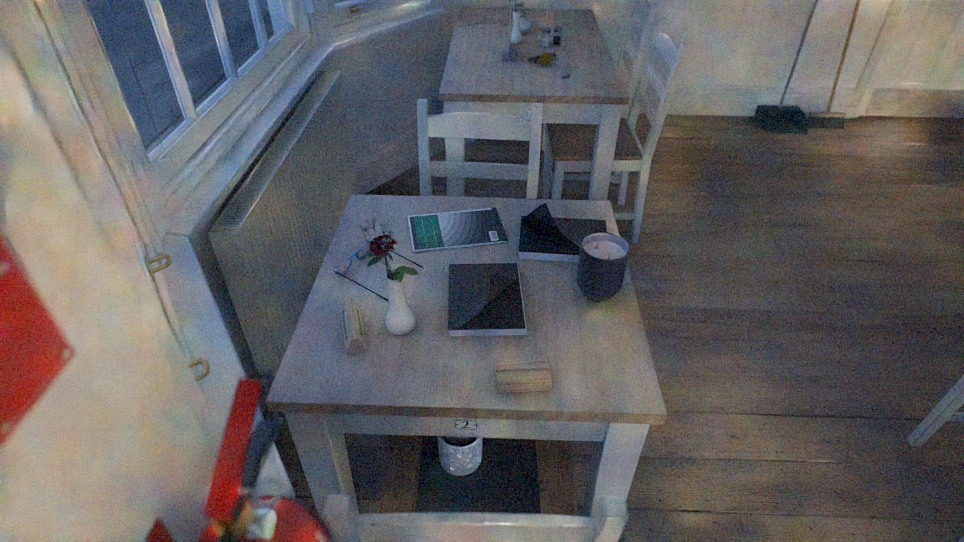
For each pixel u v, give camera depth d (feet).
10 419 1.255
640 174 7.935
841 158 10.935
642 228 9.022
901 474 5.678
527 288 4.052
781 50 11.622
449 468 3.937
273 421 1.916
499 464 4.039
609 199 9.696
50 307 1.375
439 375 3.417
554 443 4.181
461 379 3.394
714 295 7.772
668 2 11.128
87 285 1.497
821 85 12.041
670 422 6.138
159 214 4.214
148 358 1.771
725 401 6.365
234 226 4.815
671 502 5.425
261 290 5.298
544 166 9.932
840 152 11.136
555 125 8.465
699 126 12.028
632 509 5.394
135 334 1.704
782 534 5.189
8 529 1.272
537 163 5.651
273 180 5.484
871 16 11.165
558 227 4.548
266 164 5.684
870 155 11.071
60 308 1.406
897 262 8.427
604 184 7.635
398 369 3.451
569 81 7.209
